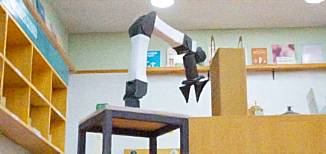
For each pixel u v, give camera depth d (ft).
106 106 7.161
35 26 15.122
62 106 18.430
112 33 22.888
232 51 8.959
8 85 14.564
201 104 21.853
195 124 8.446
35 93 15.259
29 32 14.582
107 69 22.489
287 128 8.339
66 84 18.479
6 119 13.420
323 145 8.236
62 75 17.921
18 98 14.485
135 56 8.058
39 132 15.974
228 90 8.780
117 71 22.398
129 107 7.294
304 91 21.721
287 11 21.050
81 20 21.794
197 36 22.612
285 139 8.297
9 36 14.323
